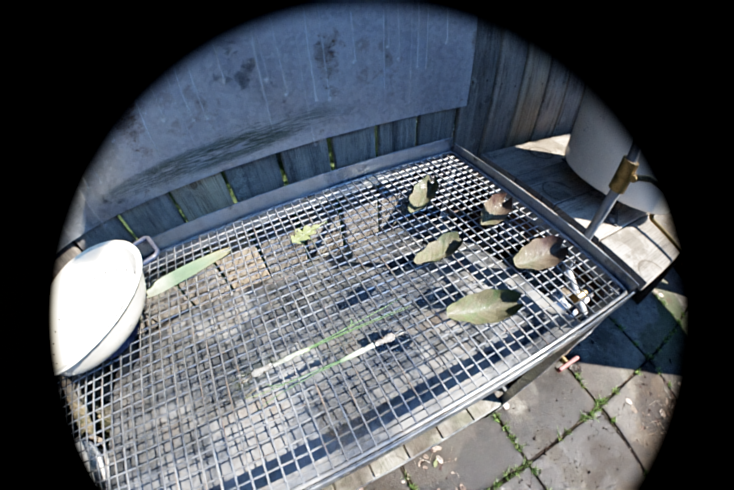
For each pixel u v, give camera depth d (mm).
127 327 380
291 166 638
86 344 430
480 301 446
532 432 1110
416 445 921
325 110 567
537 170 764
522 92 743
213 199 609
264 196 607
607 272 479
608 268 481
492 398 992
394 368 543
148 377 599
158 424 517
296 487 322
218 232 618
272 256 811
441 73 603
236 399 539
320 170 679
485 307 446
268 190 657
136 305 391
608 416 1117
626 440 1049
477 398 367
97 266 458
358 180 676
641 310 1398
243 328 664
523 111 803
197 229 587
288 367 575
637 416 1094
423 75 592
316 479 326
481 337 565
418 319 617
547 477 1010
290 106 530
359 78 543
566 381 1217
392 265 751
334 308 671
